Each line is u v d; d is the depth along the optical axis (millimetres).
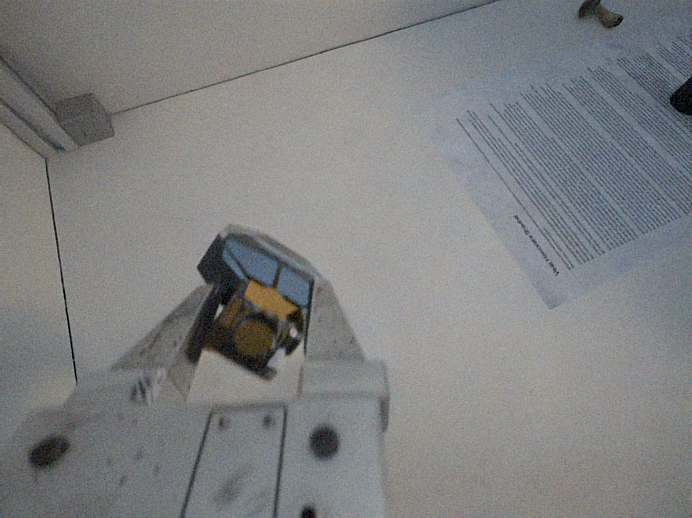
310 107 433
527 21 503
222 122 422
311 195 382
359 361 97
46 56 349
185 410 76
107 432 73
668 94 449
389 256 355
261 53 439
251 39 419
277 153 405
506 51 478
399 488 276
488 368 312
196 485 65
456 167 399
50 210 368
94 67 375
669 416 298
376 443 69
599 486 278
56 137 381
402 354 316
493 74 459
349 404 75
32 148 382
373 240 362
